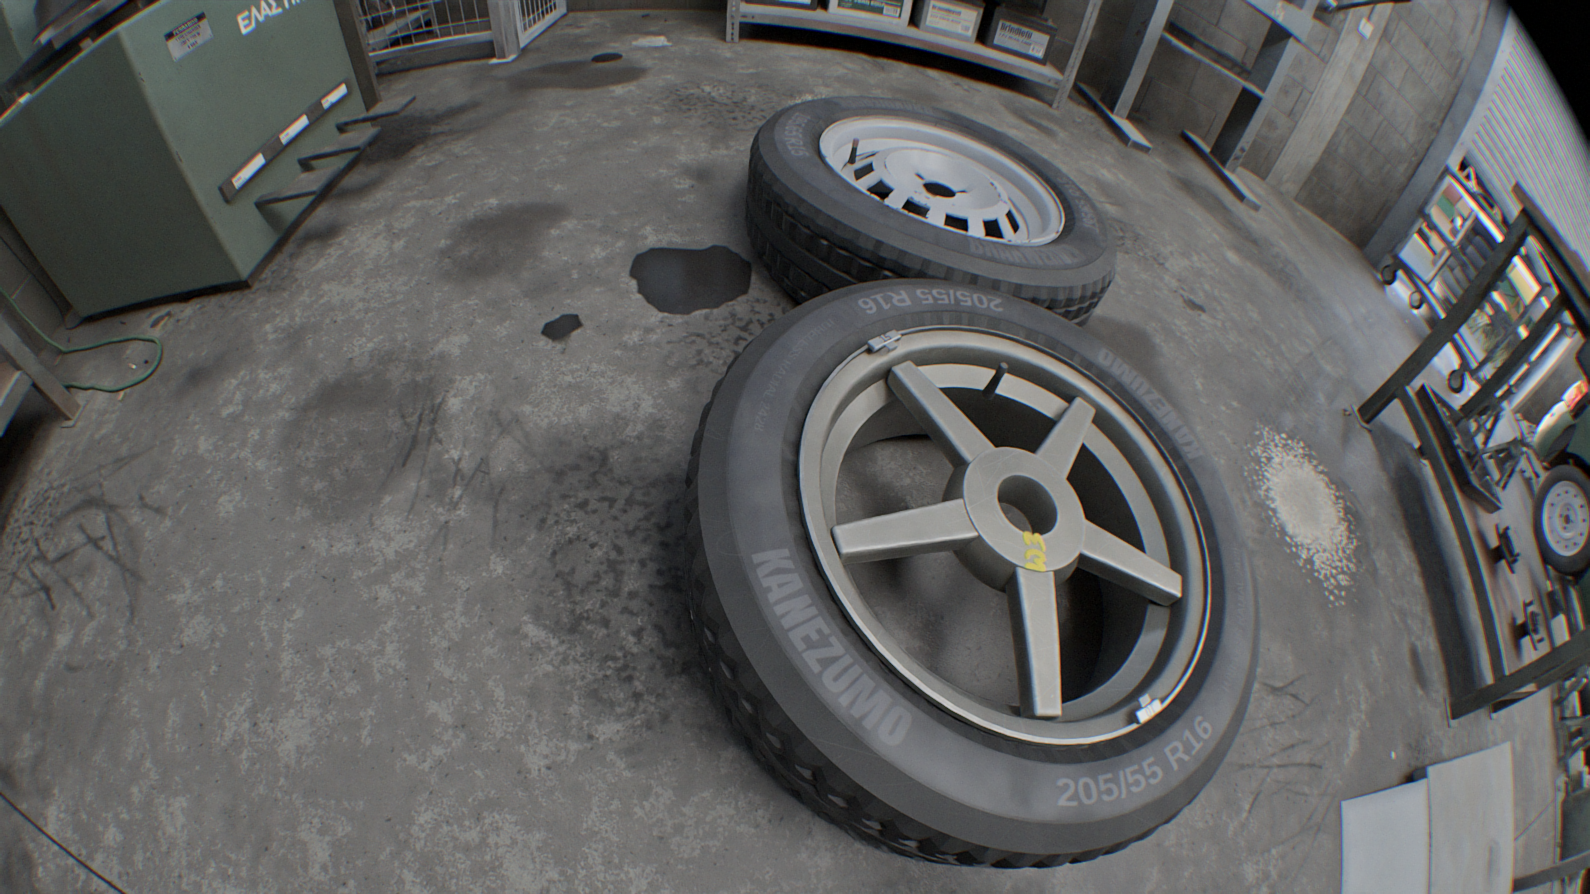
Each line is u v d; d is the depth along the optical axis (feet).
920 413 1.816
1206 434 2.584
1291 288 3.634
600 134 3.679
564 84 4.228
